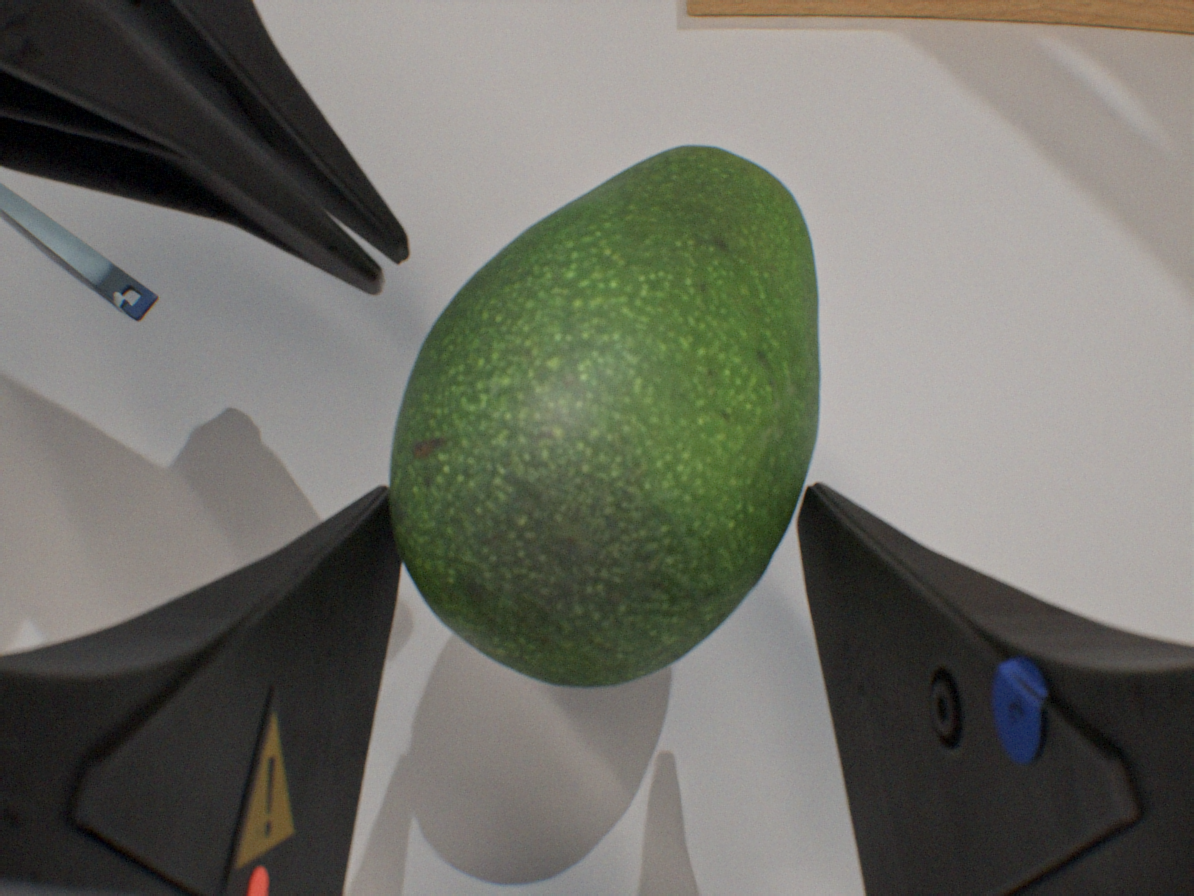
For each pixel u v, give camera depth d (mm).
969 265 284
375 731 246
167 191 151
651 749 241
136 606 262
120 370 290
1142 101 303
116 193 150
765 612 251
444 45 327
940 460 263
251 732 89
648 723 243
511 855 233
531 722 245
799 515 153
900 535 116
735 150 303
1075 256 283
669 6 327
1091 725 65
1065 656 71
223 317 294
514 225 298
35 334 297
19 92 127
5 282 305
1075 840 65
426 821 237
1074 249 284
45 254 308
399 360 284
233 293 297
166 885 72
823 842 230
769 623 250
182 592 263
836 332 279
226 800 83
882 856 111
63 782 58
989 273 283
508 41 326
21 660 69
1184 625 241
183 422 282
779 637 249
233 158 125
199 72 136
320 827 110
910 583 100
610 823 235
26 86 128
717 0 317
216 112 122
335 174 137
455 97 318
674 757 240
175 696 73
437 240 298
